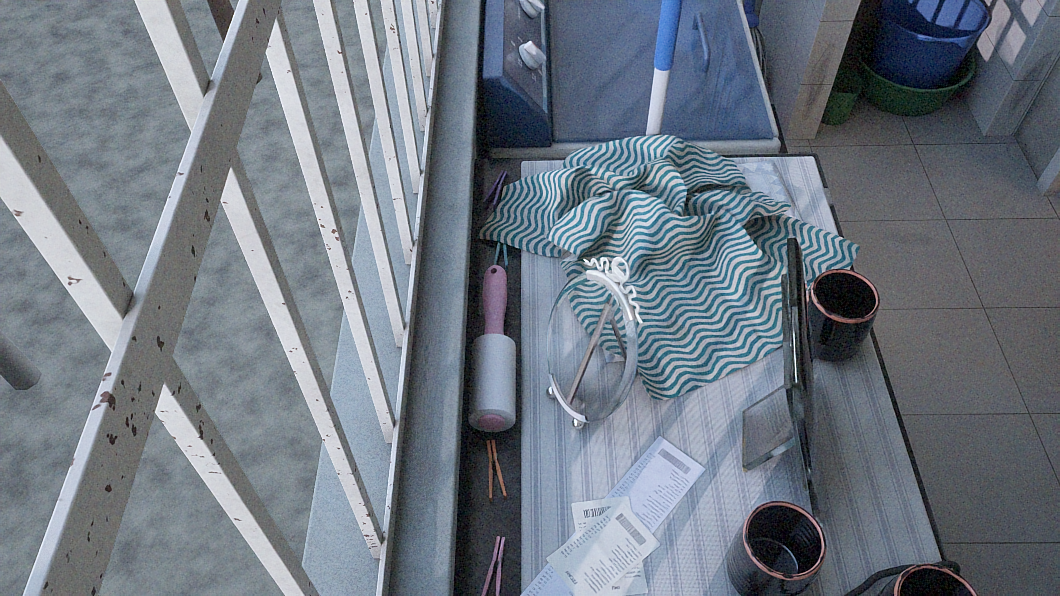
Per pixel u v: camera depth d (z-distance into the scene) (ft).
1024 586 5.487
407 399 2.810
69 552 0.776
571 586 2.707
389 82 3.854
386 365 2.896
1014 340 6.675
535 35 4.486
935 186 7.742
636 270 3.470
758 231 3.631
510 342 3.187
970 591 2.400
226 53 1.205
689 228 3.405
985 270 7.120
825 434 3.033
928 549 2.767
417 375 2.868
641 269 3.480
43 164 0.771
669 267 3.516
